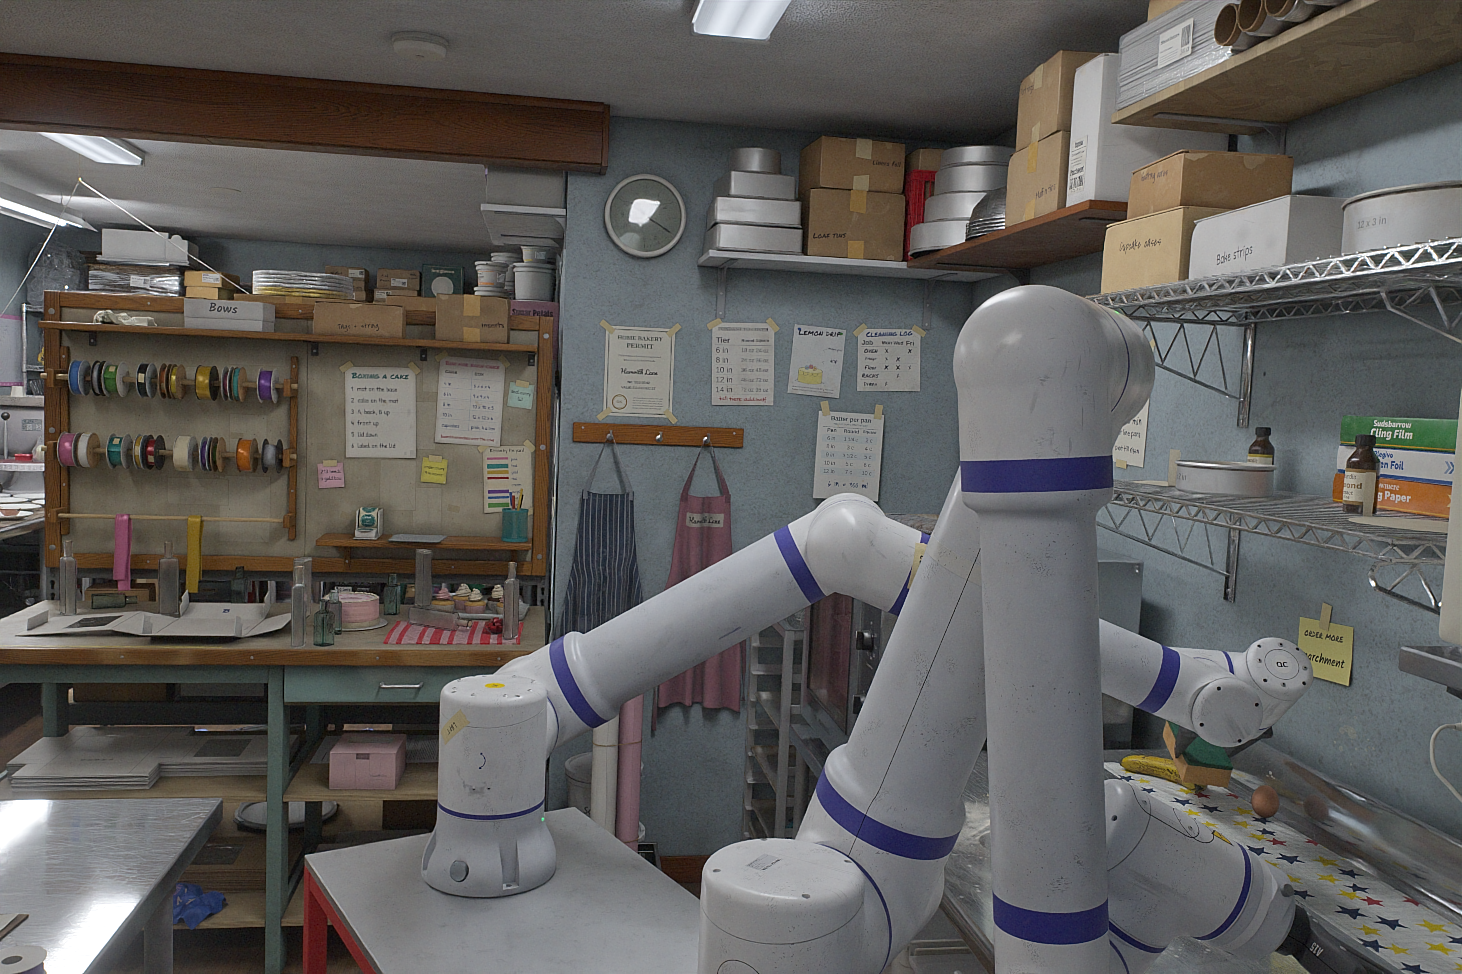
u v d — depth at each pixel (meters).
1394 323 1.881
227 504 3.506
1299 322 2.119
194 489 3.487
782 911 1.030
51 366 3.381
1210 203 1.986
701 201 3.589
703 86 3.142
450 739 1.662
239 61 3.091
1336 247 1.681
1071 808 0.958
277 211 5.926
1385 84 1.894
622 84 3.157
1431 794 1.774
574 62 2.963
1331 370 2.029
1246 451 2.266
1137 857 1.045
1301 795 2.006
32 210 5.167
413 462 3.582
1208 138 2.314
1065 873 0.959
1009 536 0.964
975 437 0.969
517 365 3.607
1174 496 1.888
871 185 3.403
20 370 6.637
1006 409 0.944
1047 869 0.961
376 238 6.894
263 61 3.081
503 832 1.662
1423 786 1.791
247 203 5.690
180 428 3.466
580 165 3.405
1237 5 1.775
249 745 3.284
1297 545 2.105
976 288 3.716
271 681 2.988
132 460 3.404
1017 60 2.781
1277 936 1.058
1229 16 1.817
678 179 3.572
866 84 3.051
